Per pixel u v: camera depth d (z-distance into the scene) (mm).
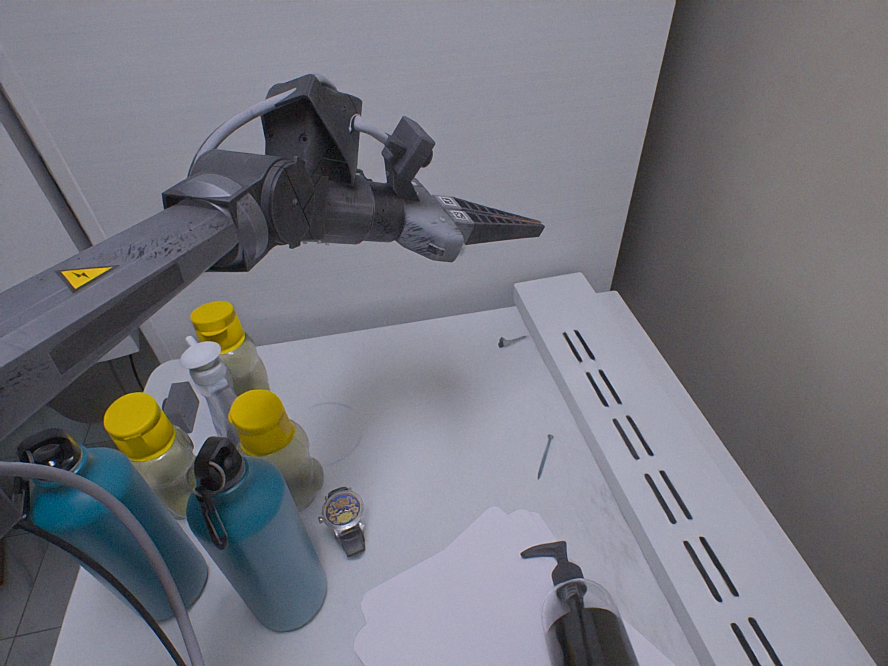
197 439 680
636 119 719
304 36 573
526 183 749
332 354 785
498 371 753
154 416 515
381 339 806
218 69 577
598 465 634
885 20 532
